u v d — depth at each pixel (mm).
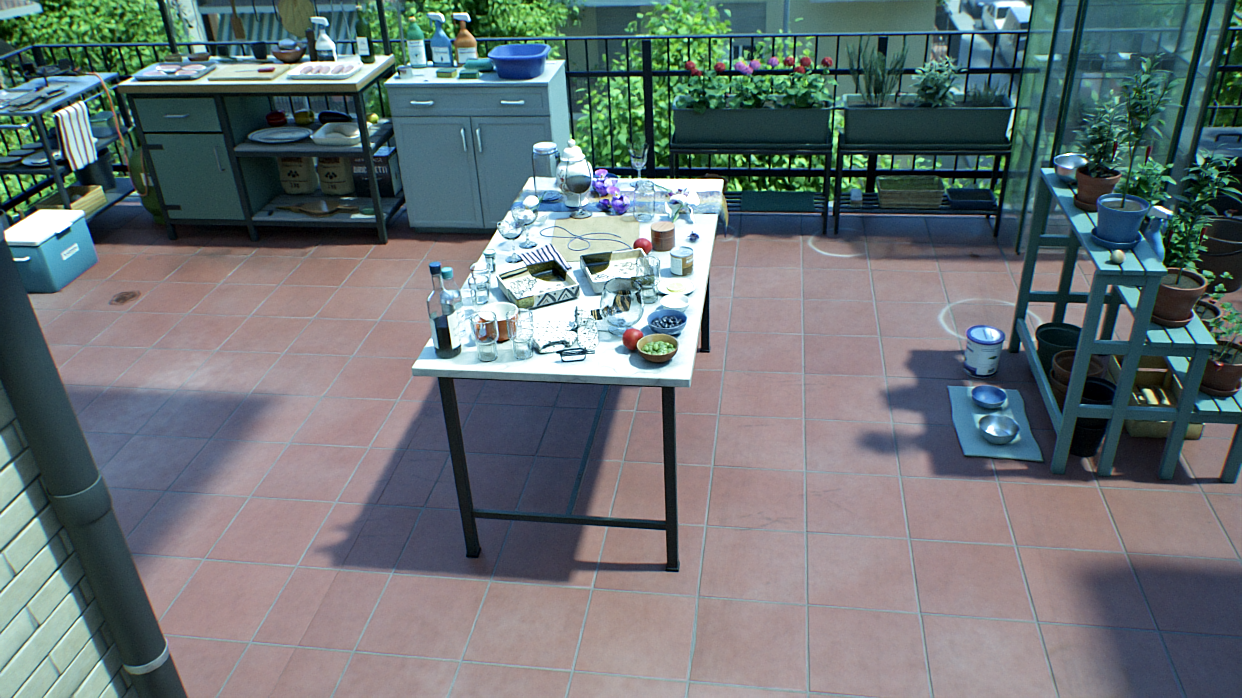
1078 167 3392
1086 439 3491
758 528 3309
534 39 5339
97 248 5621
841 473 3539
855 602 3000
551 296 3089
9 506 1823
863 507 3372
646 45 5251
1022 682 2714
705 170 5589
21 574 1854
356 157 5564
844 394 3967
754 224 5442
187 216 5563
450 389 2922
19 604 1851
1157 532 3194
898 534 3248
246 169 5452
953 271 4839
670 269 3296
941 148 4975
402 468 3695
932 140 4982
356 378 4264
